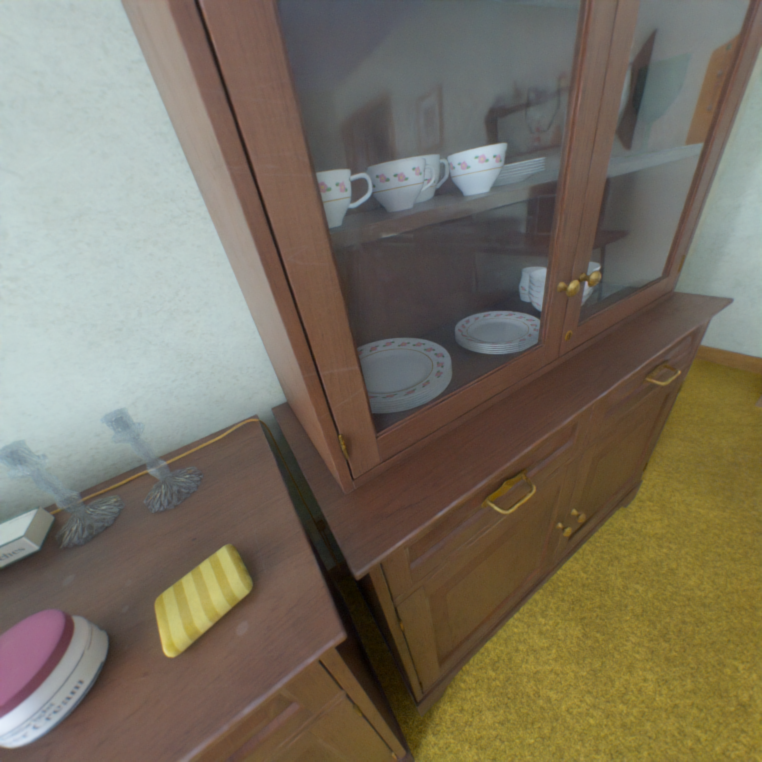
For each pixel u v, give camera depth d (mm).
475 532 531
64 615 289
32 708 251
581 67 378
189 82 224
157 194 472
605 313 660
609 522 1128
